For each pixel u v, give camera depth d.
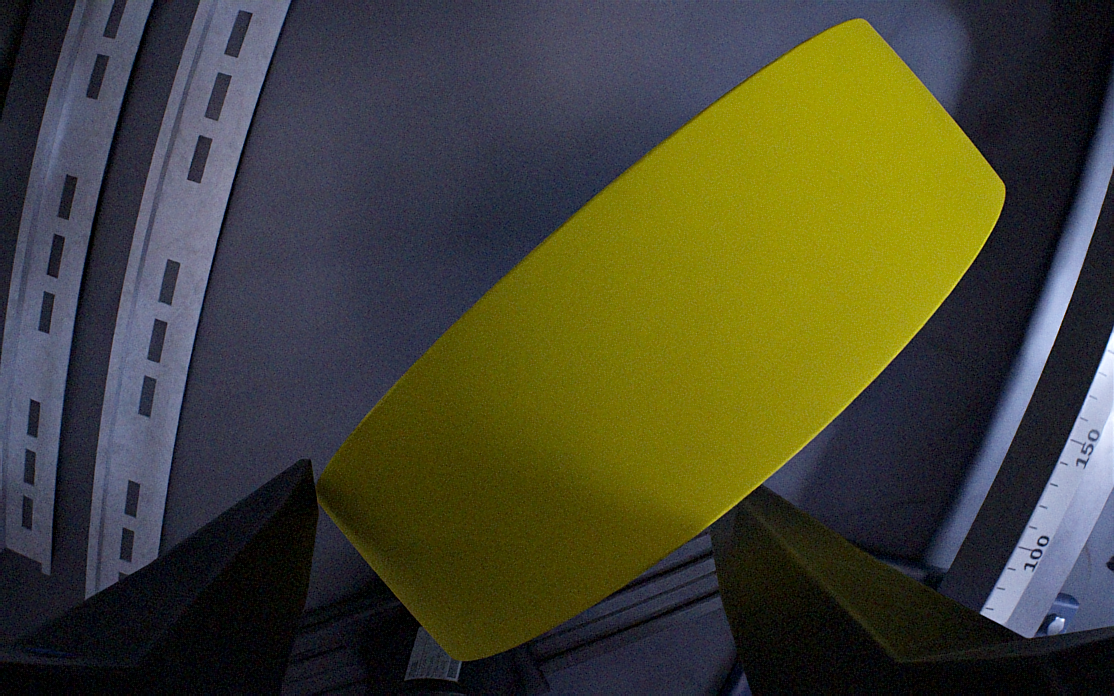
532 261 0.091
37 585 0.326
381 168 0.296
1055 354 0.310
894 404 0.345
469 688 0.268
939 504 0.362
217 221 0.287
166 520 0.324
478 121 0.296
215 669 0.084
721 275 0.089
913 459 0.354
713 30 0.295
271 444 0.320
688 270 0.089
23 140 0.275
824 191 0.092
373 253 0.305
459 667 0.278
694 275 0.089
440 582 0.109
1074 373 0.295
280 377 0.313
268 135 0.288
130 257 0.286
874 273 0.091
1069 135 0.320
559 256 0.090
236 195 0.293
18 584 0.325
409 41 0.285
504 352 0.092
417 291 0.310
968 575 0.322
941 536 0.368
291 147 0.290
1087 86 0.315
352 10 0.279
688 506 0.090
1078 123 0.319
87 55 0.269
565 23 0.289
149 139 0.282
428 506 0.103
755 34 0.297
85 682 0.058
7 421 0.300
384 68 0.287
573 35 0.291
